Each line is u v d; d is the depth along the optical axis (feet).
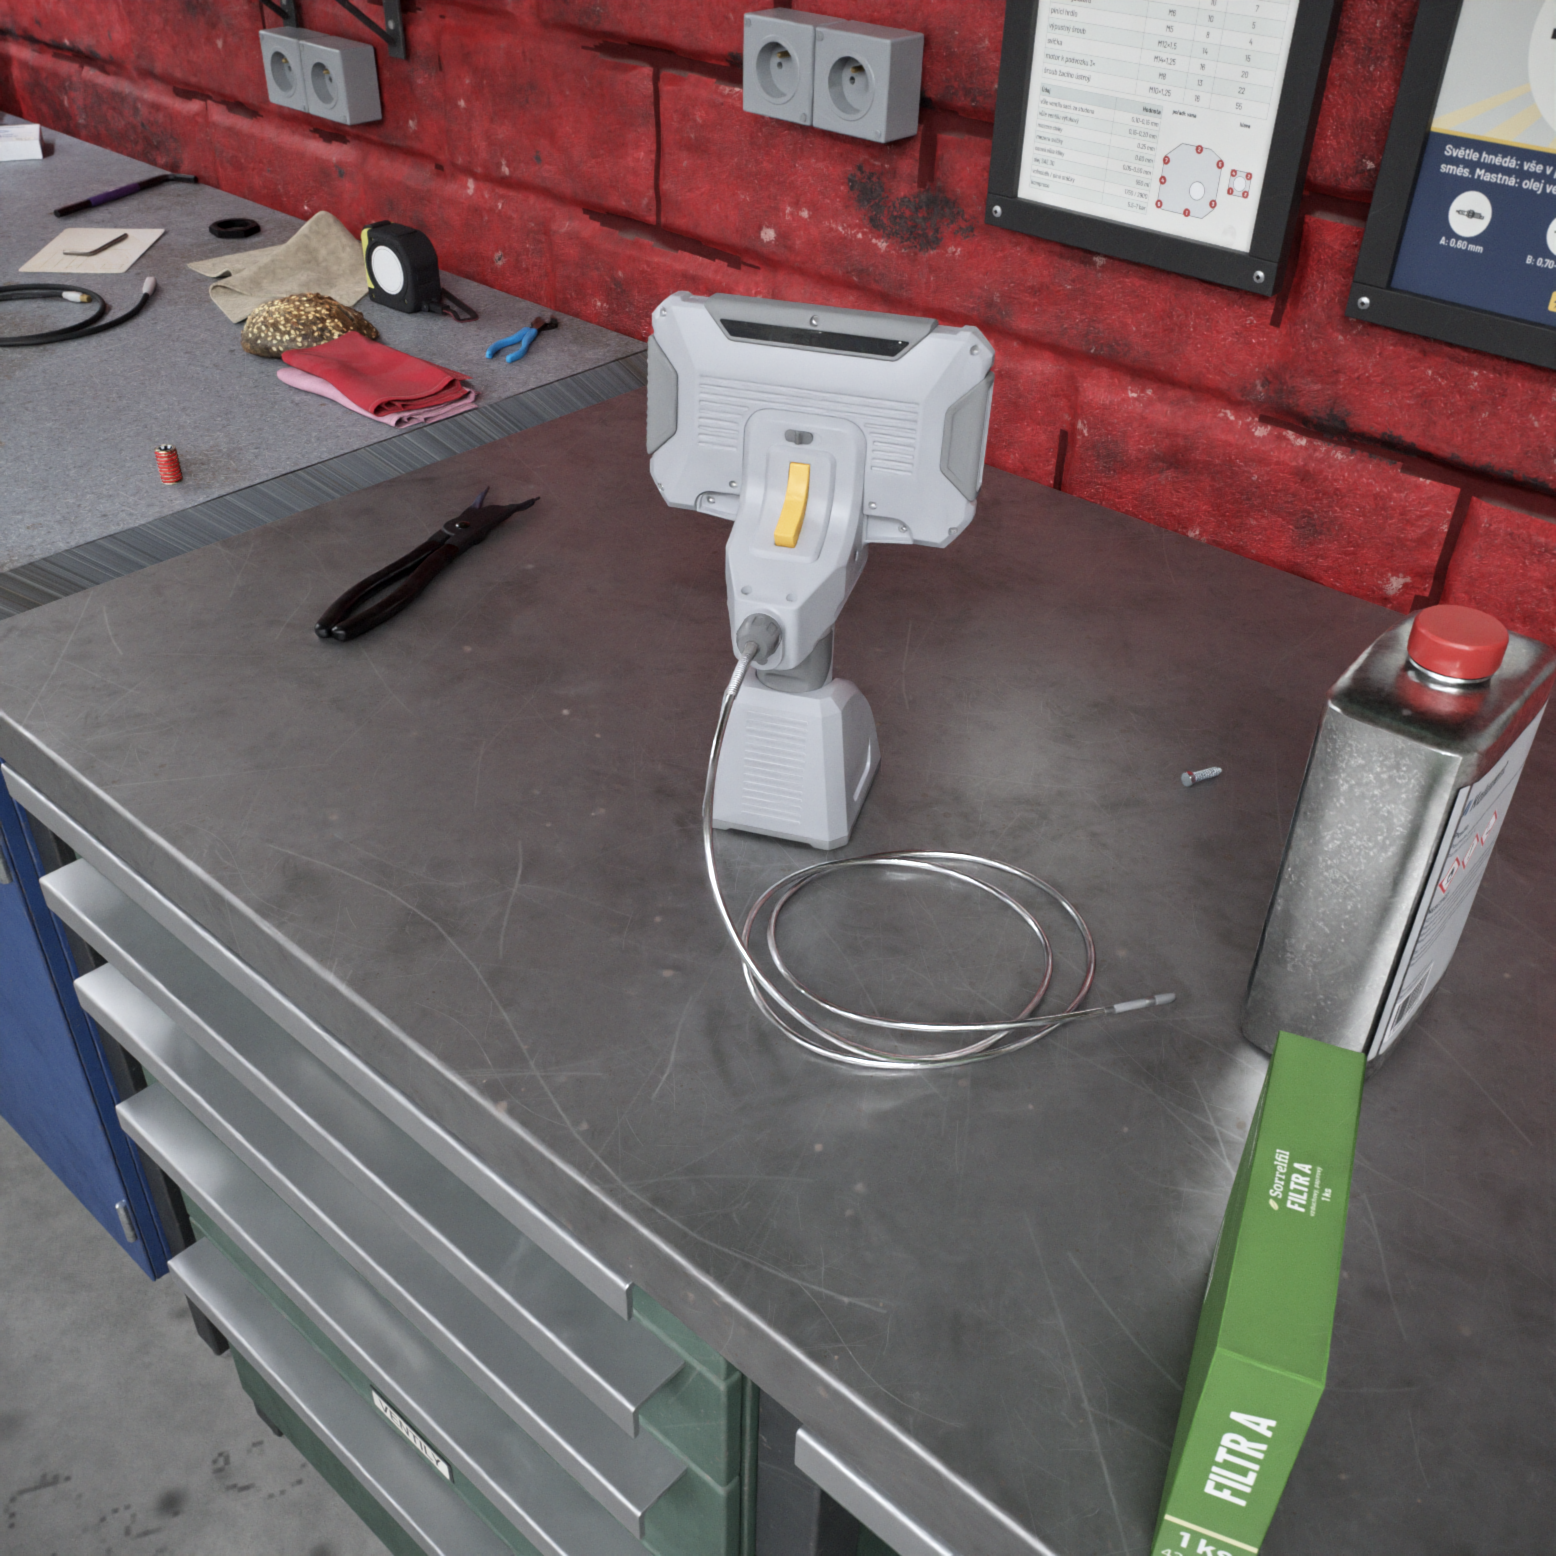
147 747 2.830
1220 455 3.581
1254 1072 2.230
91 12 6.097
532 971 2.366
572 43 4.465
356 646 3.141
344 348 4.368
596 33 4.348
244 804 2.695
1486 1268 1.960
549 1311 2.402
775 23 3.727
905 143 3.813
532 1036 2.253
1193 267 3.355
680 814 2.703
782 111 3.826
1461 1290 1.932
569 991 2.332
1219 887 2.575
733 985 2.351
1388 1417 1.786
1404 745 1.881
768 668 2.365
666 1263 1.967
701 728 2.927
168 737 2.858
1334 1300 1.463
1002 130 3.526
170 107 6.007
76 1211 5.561
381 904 2.485
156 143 6.178
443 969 2.364
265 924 2.441
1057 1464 1.729
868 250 4.022
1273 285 3.252
